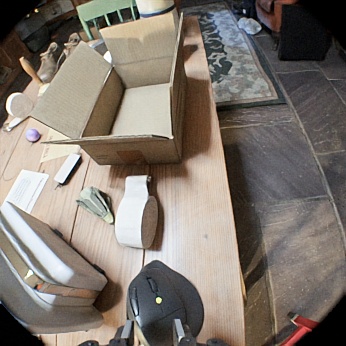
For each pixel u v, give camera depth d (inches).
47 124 11.44
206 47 73.51
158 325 7.26
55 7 143.02
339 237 32.64
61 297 7.14
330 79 52.87
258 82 57.26
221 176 12.72
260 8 59.96
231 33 75.96
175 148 12.23
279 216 37.53
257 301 31.11
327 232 33.74
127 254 11.46
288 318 28.42
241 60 64.65
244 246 36.30
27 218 10.11
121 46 15.76
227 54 68.16
